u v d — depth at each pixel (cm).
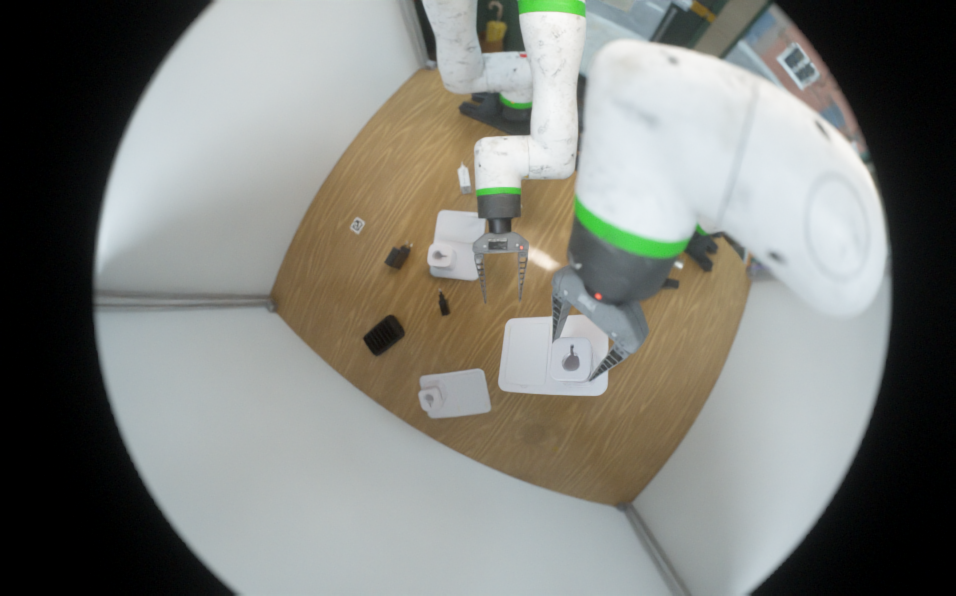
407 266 79.0
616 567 35.4
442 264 67.3
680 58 6.2
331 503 30.7
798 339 39.3
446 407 75.2
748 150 5.3
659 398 76.3
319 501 29.1
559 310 33.5
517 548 41.0
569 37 26.2
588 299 25.3
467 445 76.7
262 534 12.0
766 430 37.3
